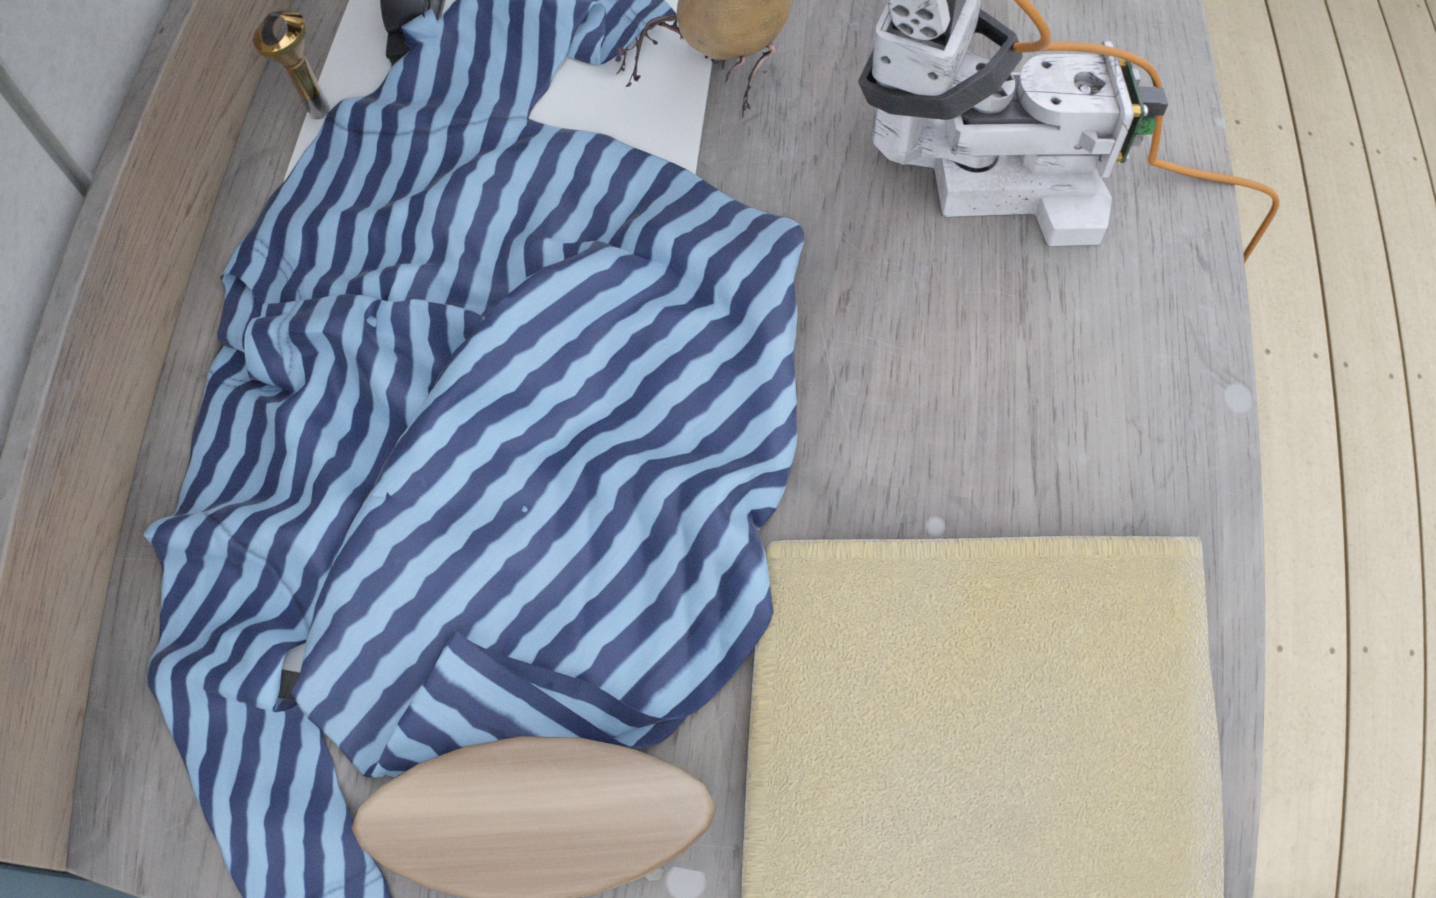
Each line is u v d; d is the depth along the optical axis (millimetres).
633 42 581
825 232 539
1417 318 1465
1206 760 430
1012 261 529
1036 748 436
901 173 548
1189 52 570
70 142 473
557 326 497
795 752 445
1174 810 424
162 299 525
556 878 403
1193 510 484
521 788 415
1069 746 435
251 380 522
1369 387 1433
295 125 580
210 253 555
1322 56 1634
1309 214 1542
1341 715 1286
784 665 458
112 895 523
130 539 504
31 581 430
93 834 456
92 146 493
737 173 552
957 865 422
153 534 476
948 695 448
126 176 475
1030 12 390
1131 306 519
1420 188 1542
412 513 477
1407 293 1480
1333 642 1319
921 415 506
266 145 577
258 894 445
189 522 480
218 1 528
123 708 477
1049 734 437
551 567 481
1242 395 501
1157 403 502
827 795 437
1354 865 1218
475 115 558
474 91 572
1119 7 582
